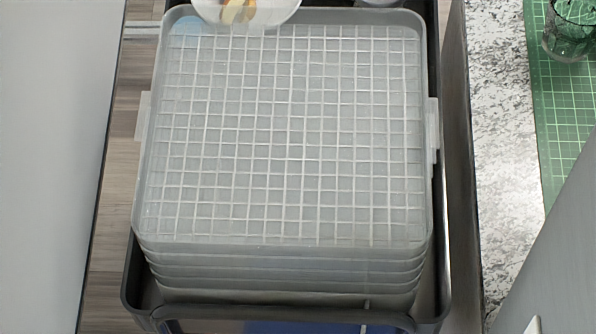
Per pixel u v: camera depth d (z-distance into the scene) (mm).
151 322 1007
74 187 1048
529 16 1191
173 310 981
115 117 2222
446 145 1365
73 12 1046
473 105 1123
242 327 1067
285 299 1047
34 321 908
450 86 1337
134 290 1096
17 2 858
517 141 1094
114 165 2150
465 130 1170
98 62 1159
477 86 1138
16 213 853
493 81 1141
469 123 1154
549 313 696
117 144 2181
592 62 1150
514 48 1168
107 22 1208
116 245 2040
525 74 1146
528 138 1096
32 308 901
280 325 1054
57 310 984
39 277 922
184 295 1048
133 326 1939
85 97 1096
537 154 1084
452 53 1326
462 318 1155
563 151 1083
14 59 848
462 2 1233
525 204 1050
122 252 2031
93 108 1133
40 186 924
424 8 1353
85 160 1095
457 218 1223
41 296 929
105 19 1197
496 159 1082
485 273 1006
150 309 1113
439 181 1131
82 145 1082
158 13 2391
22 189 870
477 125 1108
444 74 1417
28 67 888
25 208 878
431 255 1143
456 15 1295
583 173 611
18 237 859
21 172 867
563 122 1104
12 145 842
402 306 1057
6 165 826
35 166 908
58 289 987
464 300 1141
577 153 1081
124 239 2047
